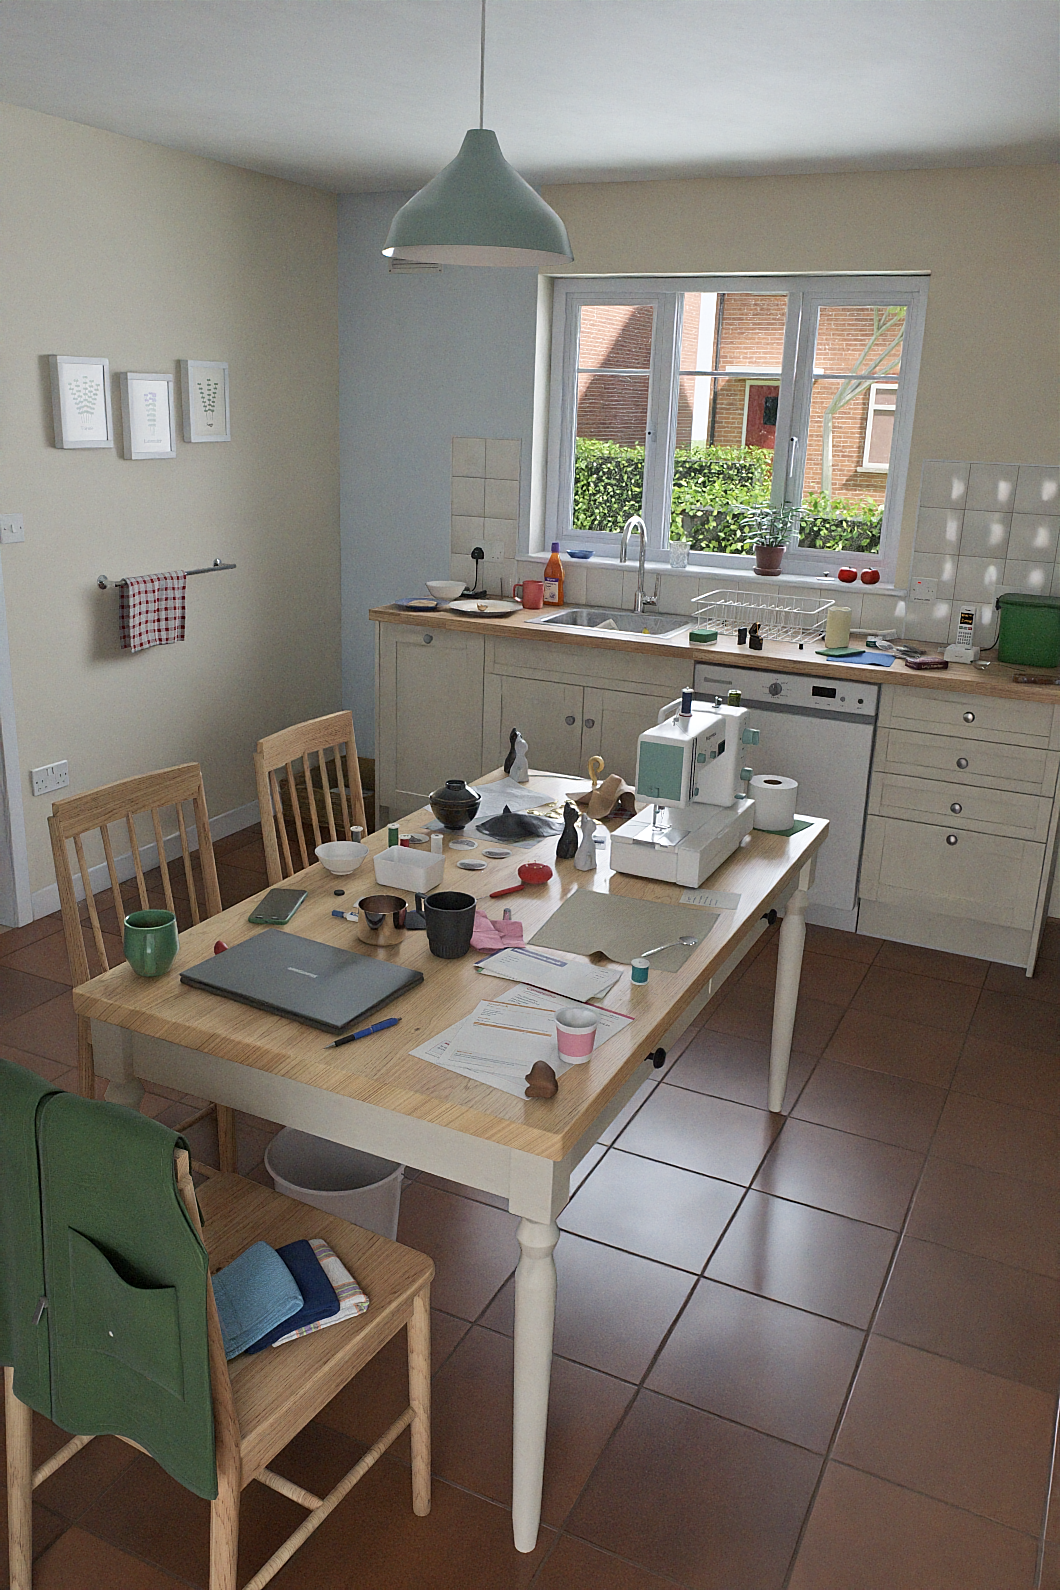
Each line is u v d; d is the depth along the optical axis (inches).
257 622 191.62
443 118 137.93
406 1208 105.86
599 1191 109.05
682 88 121.13
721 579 179.98
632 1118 120.42
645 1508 77.95
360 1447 81.71
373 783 213.58
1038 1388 88.74
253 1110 75.76
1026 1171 114.11
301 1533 66.05
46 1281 57.25
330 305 195.64
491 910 92.26
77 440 152.77
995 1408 86.76
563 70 116.06
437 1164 70.43
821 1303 96.35
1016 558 163.05
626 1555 74.72
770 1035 137.17
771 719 159.34
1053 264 153.26
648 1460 81.49
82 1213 55.11
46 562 152.99
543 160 160.16
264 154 162.78
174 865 179.81
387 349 195.52
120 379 158.90
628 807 113.89
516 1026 75.17
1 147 138.26
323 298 193.78
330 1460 80.64
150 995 77.59
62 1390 58.30
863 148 145.92
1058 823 152.14
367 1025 74.85
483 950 85.29
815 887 162.30
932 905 156.84
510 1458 81.27
